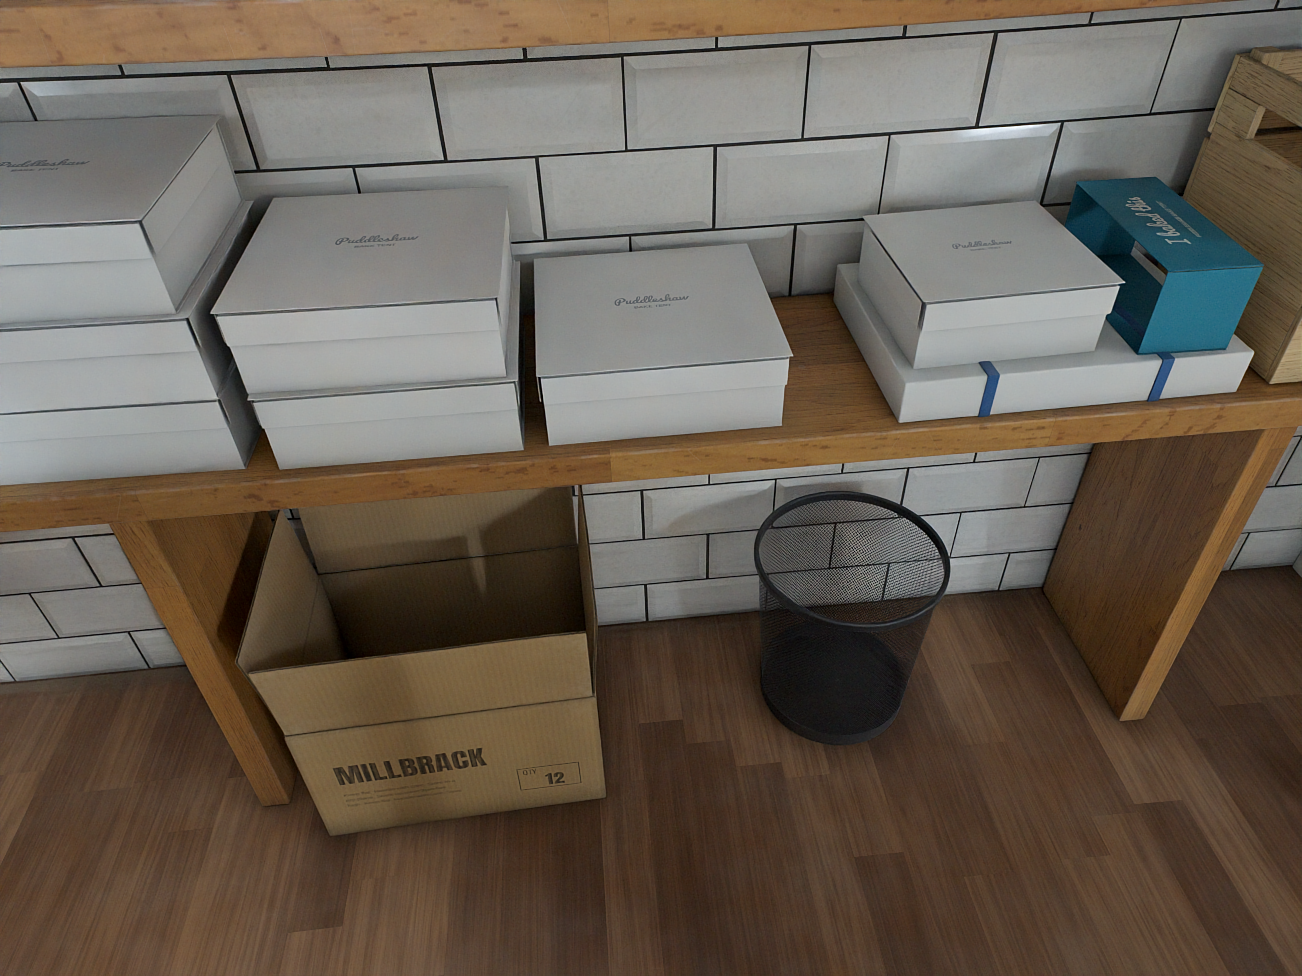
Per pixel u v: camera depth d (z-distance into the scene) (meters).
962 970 1.121
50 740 1.406
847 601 1.563
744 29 0.687
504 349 0.907
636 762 1.346
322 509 1.268
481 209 0.970
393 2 0.654
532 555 1.364
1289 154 1.078
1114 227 1.096
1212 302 0.921
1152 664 1.295
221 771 1.355
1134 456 1.280
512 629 1.461
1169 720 1.381
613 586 1.490
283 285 0.852
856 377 1.028
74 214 0.765
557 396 0.905
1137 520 1.286
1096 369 0.945
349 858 1.247
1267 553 1.582
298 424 0.891
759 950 1.143
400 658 1.042
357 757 1.169
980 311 0.909
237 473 0.925
